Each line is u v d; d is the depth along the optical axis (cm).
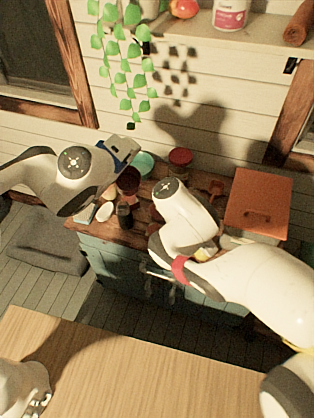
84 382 93.6
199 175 127.8
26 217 200.3
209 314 147.5
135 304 175.8
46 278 188.3
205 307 140.8
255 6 74.5
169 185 67.3
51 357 98.3
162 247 63.3
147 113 114.6
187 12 71.8
